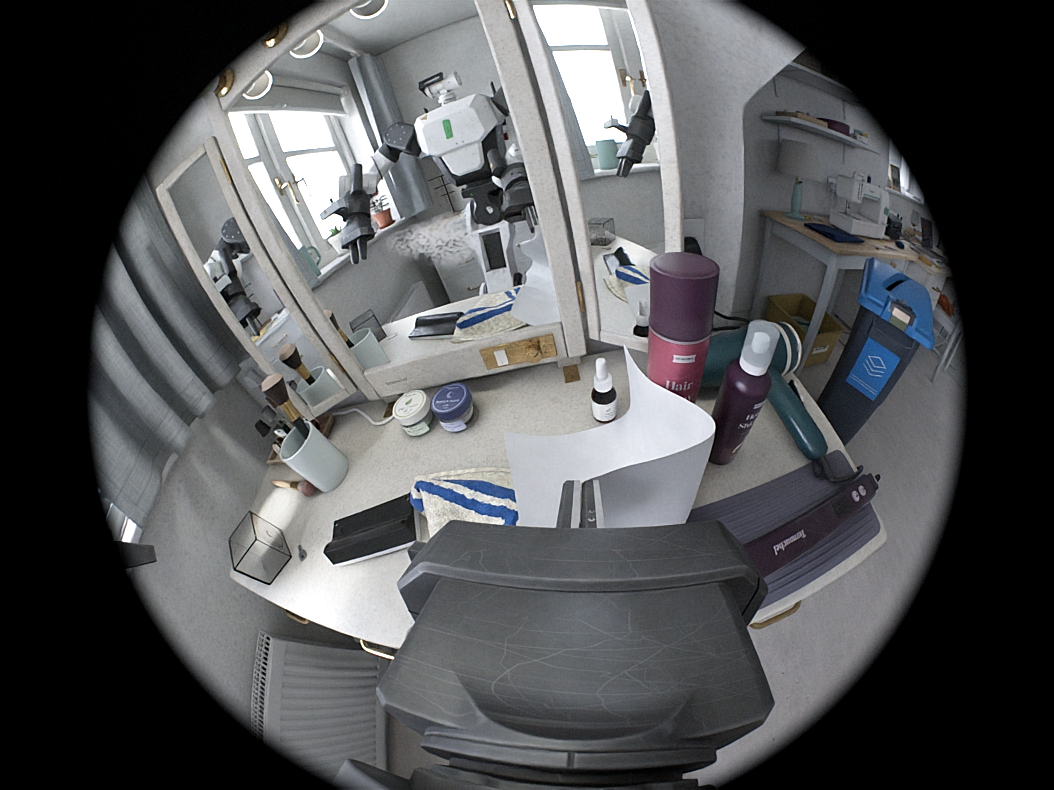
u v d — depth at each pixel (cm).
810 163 59.6
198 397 29.4
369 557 29.7
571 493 12.9
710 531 7.0
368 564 29.8
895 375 37.4
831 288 74.0
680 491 16.8
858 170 61.4
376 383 45.6
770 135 70.4
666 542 7.0
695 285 15.4
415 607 7.4
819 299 81.7
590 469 32.8
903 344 32.3
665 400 22.5
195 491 33.5
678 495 16.9
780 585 16.9
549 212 28.1
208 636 20.5
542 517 27.2
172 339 27.7
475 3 10.5
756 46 11.2
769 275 125.6
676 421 21.9
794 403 26.1
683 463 15.4
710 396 35.6
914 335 27.5
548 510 27.9
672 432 22.8
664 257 17.7
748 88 16.8
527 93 18.7
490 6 10.9
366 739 34.1
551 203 27.4
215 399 33.4
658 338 20.0
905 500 46.0
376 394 47.5
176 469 29.8
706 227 33.2
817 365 111.5
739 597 5.3
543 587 6.2
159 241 20.5
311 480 37.1
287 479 44.4
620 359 45.3
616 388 41.2
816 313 85.9
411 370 43.8
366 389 46.5
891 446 63.9
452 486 31.2
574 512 11.1
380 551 29.5
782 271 122.3
